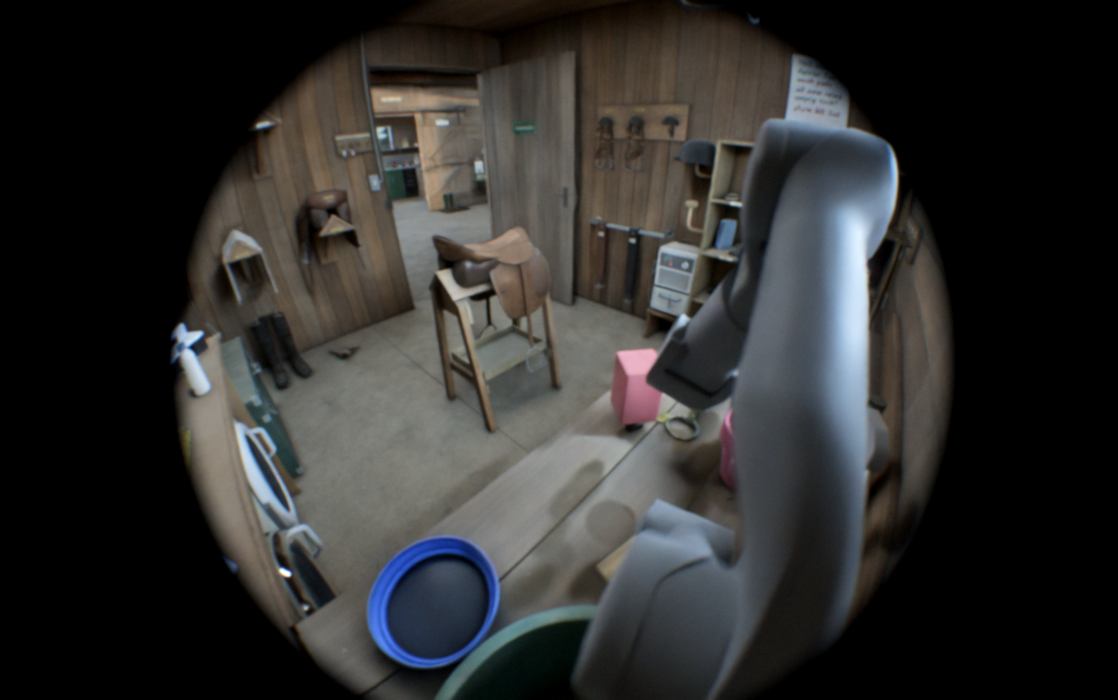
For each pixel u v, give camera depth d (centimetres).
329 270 264.1
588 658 9.8
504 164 318.2
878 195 12.5
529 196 314.9
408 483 167.0
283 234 228.9
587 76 251.6
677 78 210.5
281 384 227.1
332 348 275.2
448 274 162.0
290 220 228.9
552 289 347.2
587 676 9.8
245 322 229.5
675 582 10.7
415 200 964.2
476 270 160.3
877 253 176.3
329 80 206.2
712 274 254.7
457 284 161.6
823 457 7.8
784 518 7.8
